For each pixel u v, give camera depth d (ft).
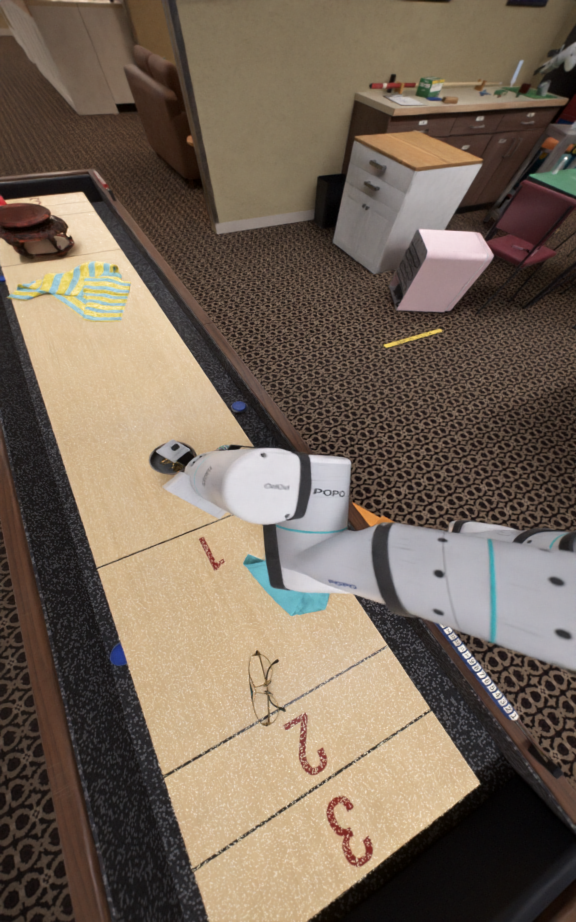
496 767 1.798
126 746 1.719
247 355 6.182
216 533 2.143
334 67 6.227
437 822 1.672
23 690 3.345
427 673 2.014
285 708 1.676
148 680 1.707
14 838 2.809
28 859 2.751
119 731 1.733
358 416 5.531
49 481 2.482
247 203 8.122
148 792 1.673
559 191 5.761
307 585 0.933
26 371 3.157
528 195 5.170
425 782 1.556
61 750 1.439
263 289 7.362
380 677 1.770
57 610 1.823
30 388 3.048
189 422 2.612
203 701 1.673
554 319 7.354
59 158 10.689
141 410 2.650
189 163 9.173
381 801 1.513
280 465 0.799
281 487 0.796
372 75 6.593
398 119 6.503
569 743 3.356
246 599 1.941
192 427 2.588
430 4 5.907
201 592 1.948
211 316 6.747
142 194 9.605
